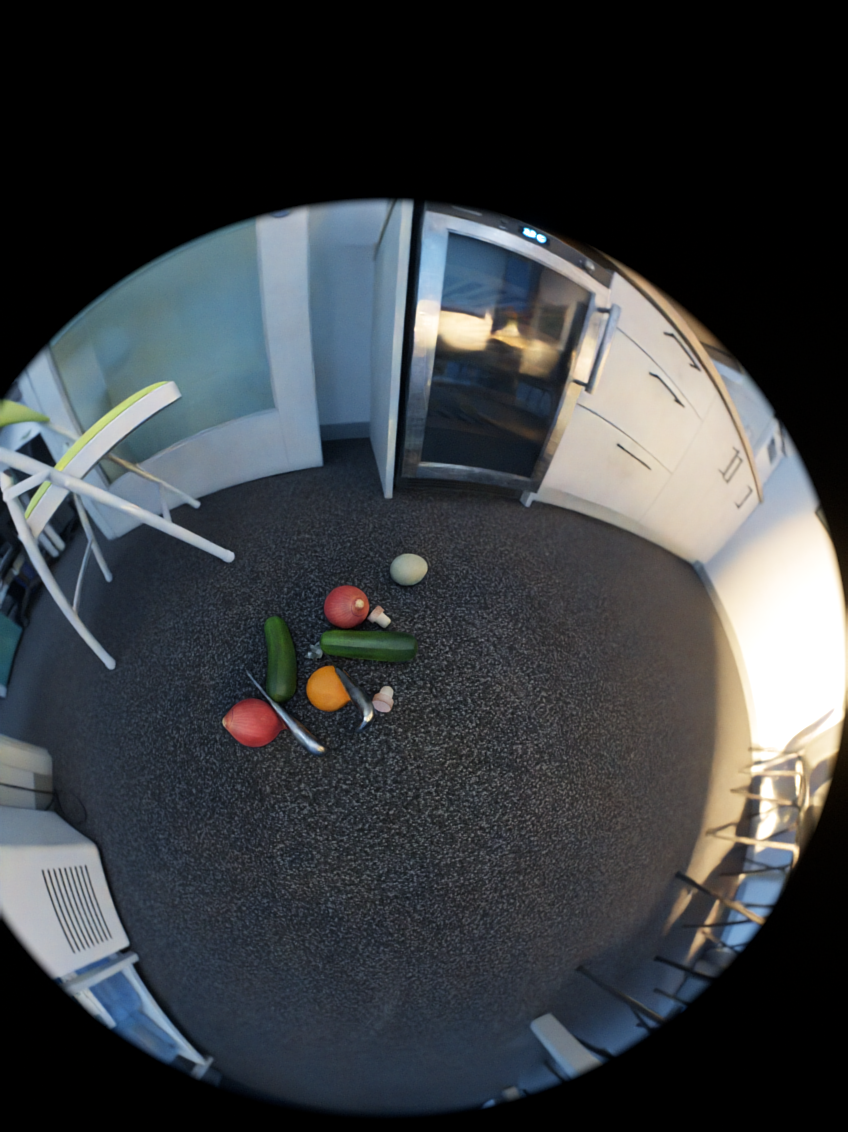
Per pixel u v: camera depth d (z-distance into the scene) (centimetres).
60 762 25.0
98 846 19.7
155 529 58.4
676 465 26.3
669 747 34.1
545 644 43.7
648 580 57.7
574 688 40.2
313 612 44.4
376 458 68.4
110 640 40.8
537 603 47.6
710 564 62.3
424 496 60.9
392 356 24.0
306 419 49.8
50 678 33.8
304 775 33.6
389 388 32.2
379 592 46.6
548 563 53.2
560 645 43.8
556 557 54.5
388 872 28.2
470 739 36.5
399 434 45.7
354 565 49.1
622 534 68.1
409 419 37.3
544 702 39.0
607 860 25.6
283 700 34.8
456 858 29.1
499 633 44.1
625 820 28.7
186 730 34.7
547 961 16.1
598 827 29.1
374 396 53.1
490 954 19.8
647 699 39.3
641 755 34.1
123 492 43.7
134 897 17.0
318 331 32.0
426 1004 13.8
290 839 29.5
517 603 47.2
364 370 52.0
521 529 57.9
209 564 49.6
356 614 37.8
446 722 37.5
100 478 32.2
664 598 55.3
